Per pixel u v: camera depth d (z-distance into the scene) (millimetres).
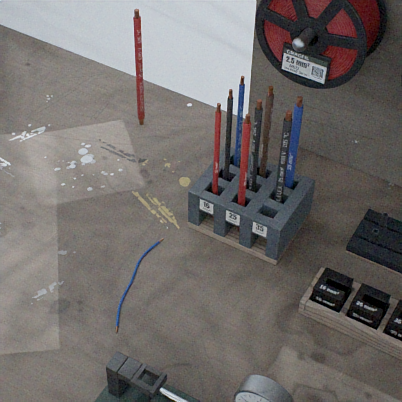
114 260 1227
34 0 2086
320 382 1096
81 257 1230
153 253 1236
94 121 1427
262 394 889
